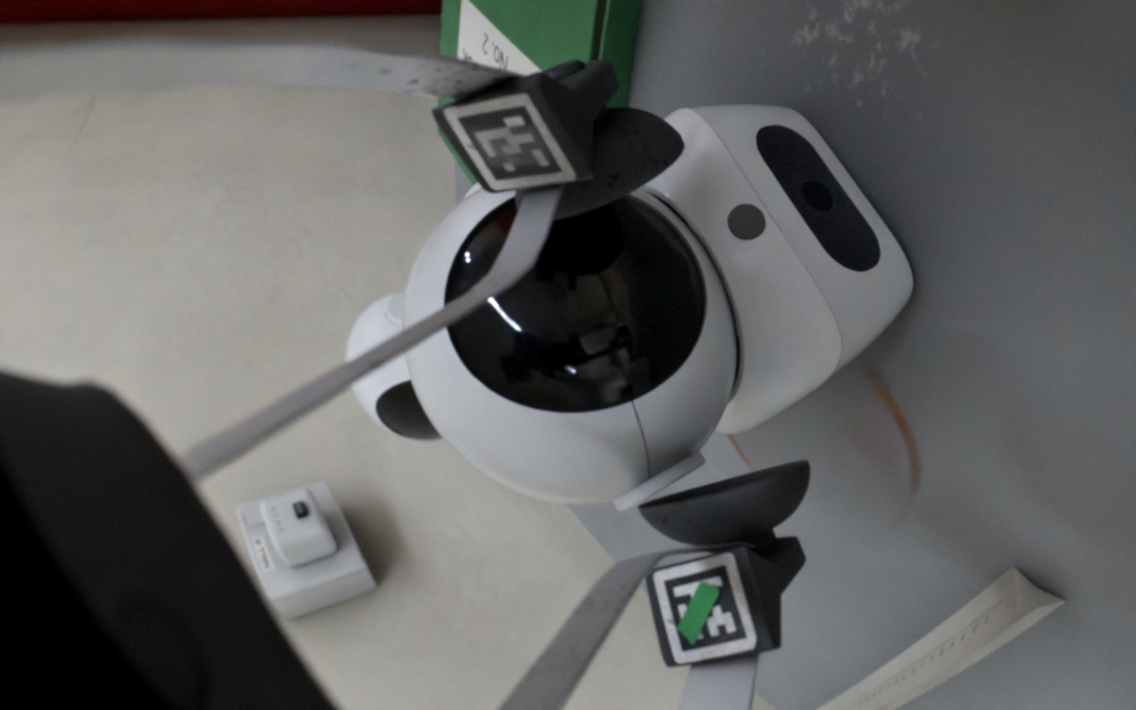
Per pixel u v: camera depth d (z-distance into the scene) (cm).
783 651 23.7
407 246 58.3
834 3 20.0
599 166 10.9
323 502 23.9
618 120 12.0
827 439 20.8
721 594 7.7
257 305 37.9
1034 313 16.8
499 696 19.9
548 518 36.1
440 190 71.0
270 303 39.2
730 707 5.7
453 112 8.3
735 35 22.3
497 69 8.1
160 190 39.9
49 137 30.1
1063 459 16.3
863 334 15.4
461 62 7.1
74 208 27.4
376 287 50.0
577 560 33.6
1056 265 16.5
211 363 28.7
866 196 19.5
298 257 46.8
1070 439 16.2
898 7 18.8
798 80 20.8
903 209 18.9
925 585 18.8
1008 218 17.2
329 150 66.2
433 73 6.9
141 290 28.2
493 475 9.4
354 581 20.8
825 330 14.4
